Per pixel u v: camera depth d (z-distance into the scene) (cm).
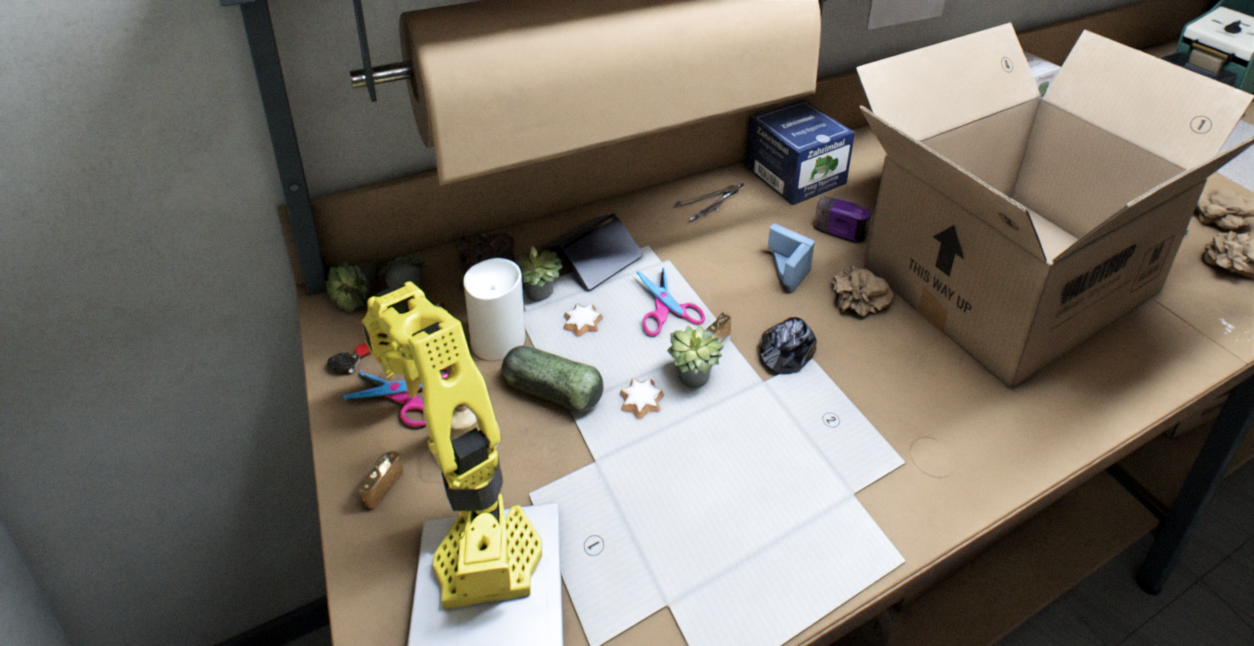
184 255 109.4
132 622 131.5
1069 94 129.0
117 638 131.4
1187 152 114.2
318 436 93.5
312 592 148.5
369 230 118.3
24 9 88.7
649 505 86.7
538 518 83.6
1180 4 205.1
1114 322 114.8
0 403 105.9
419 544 82.2
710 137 144.2
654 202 137.8
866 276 114.4
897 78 119.5
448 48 87.4
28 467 111.5
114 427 115.2
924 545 83.9
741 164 149.7
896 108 117.6
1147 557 160.9
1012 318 100.2
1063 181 131.8
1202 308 118.1
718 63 103.2
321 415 96.1
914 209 111.7
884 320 113.7
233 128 105.3
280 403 127.3
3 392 105.5
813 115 144.9
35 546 117.2
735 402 99.5
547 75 91.9
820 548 82.9
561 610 76.1
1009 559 148.5
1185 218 113.2
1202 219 137.0
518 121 92.0
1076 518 156.4
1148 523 155.9
